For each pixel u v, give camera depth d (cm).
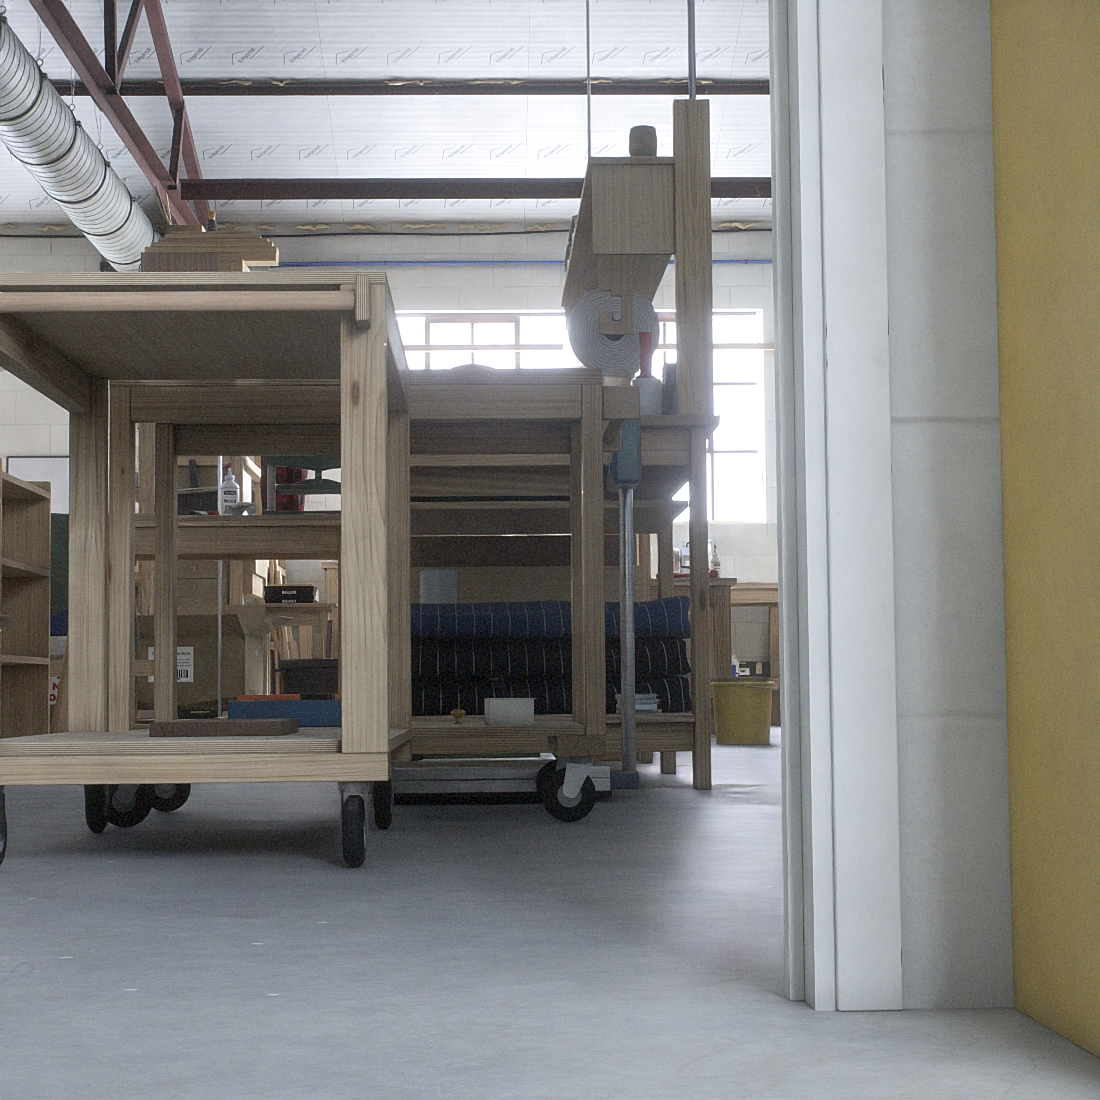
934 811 162.6
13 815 433.4
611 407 395.8
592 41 1238.9
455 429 449.1
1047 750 151.2
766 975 181.0
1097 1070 134.9
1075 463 143.4
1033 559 154.6
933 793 162.7
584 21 1220.6
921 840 162.5
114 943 209.0
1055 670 148.9
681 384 519.6
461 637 544.9
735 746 891.1
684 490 1431.4
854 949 160.6
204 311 289.6
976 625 163.7
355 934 214.7
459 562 685.6
